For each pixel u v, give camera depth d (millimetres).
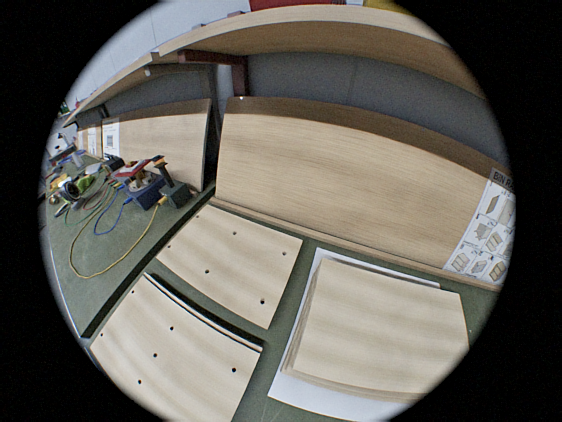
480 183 194
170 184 385
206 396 127
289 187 360
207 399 124
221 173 417
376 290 216
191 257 292
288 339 206
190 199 449
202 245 315
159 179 429
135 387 111
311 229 376
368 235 324
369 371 132
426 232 271
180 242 317
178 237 326
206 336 191
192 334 190
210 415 109
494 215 189
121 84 281
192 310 217
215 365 161
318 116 291
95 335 153
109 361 125
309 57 251
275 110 317
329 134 295
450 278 249
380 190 290
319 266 263
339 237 351
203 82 346
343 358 150
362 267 296
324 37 140
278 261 296
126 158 615
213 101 389
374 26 83
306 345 165
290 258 301
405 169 259
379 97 254
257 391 148
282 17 102
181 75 370
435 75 152
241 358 172
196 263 283
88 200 437
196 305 237
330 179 322
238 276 270
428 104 213
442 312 170
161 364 147
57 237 290
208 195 483
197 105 382
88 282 223
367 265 298
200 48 176
